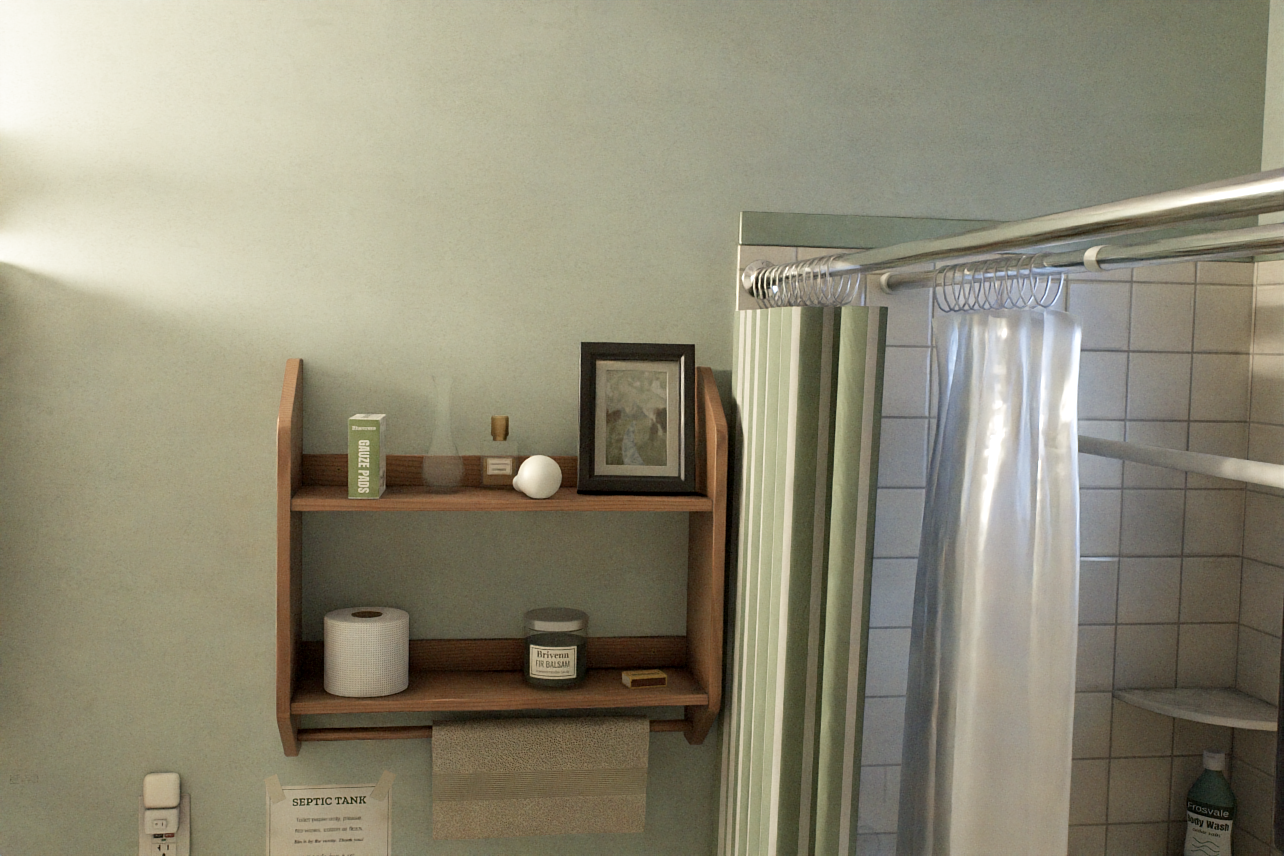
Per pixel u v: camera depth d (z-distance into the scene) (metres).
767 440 1.686
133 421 1.837
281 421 1.710
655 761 1.994
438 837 1.866
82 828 1.865
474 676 1.893
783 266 1.794
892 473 2.014
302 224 1.856
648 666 1.967
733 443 1.870
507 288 1.908
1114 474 2.074
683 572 1.980
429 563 1.918
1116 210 0.931
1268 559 2.046
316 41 1.842
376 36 1.854
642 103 1.921
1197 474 2.097
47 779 1.852
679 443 1.856
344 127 1.856
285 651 1.726
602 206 1.922
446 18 1.868
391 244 1.877
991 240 1.135
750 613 1.757
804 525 1.612
